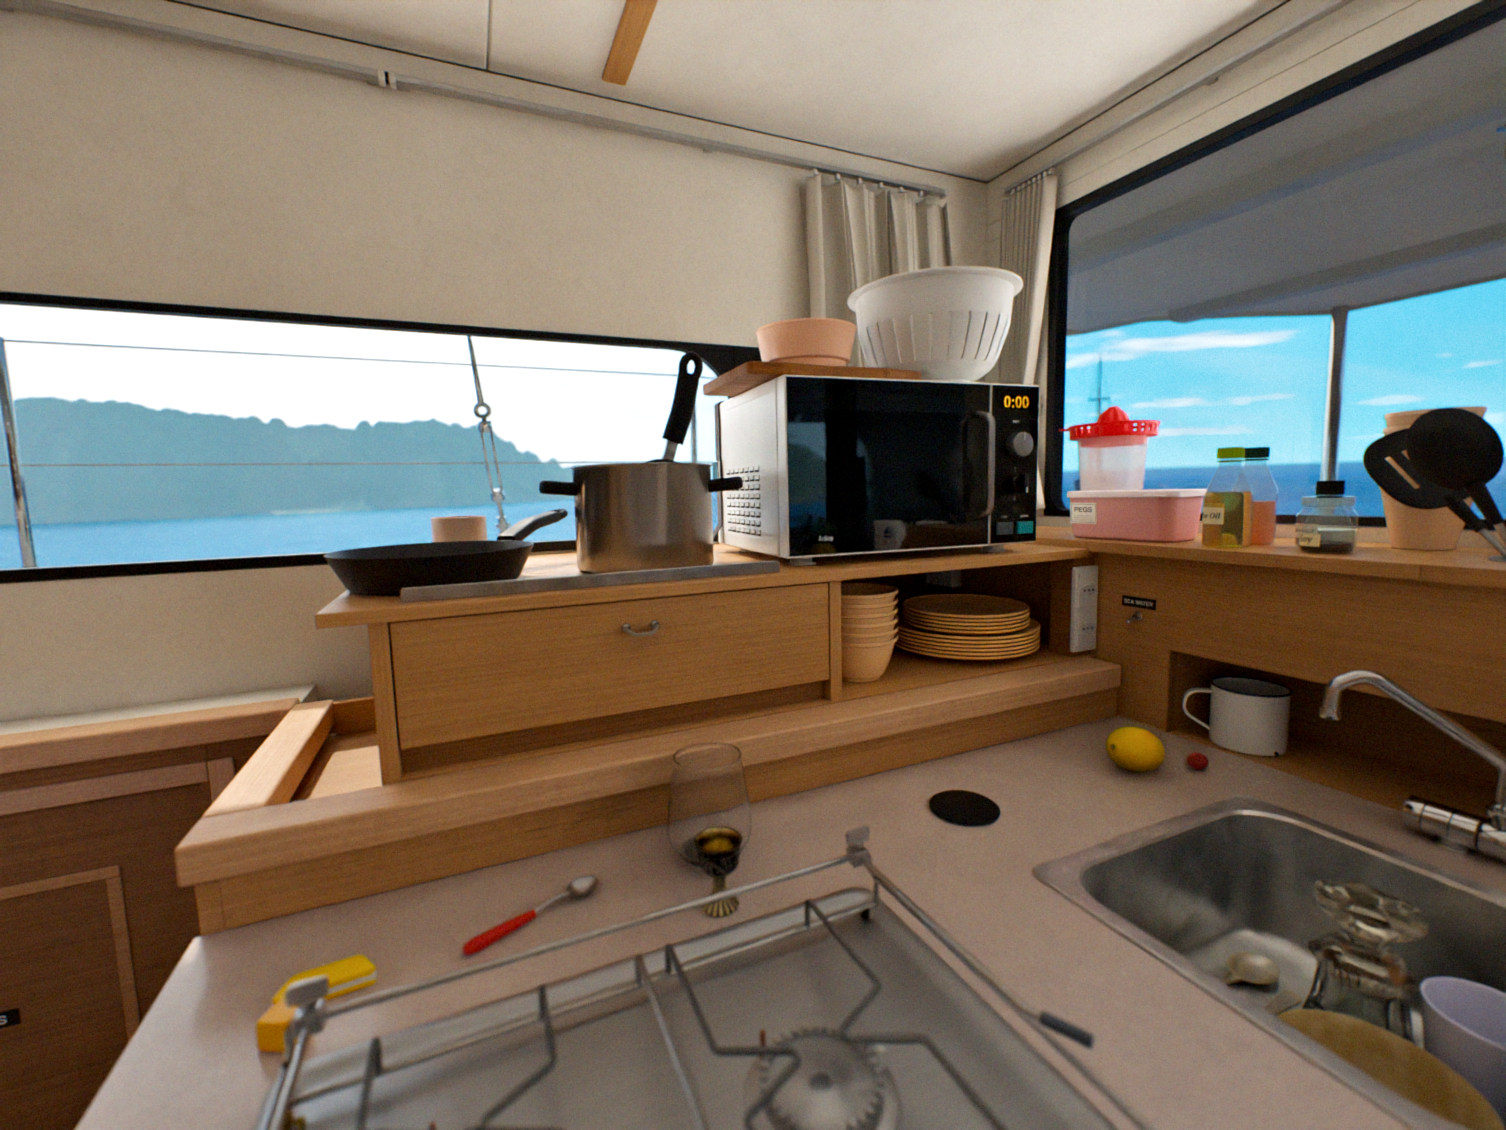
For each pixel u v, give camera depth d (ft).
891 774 2.845
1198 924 2.378
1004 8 3.213
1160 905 2.289
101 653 3.136
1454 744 2.659
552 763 2.309
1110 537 3.497
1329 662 2.602
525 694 2.354
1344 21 3.019
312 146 3.303
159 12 3.023
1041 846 2.252
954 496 3.181
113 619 3.144
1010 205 4.727
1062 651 3.589
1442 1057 1.690
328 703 3.056
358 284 3.435
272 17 3.153
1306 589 2.658
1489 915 1.918
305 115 3.280
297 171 3.287
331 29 3.243
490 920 1.931
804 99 3.923
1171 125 3.765
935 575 4.582
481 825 2.190
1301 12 3.166
